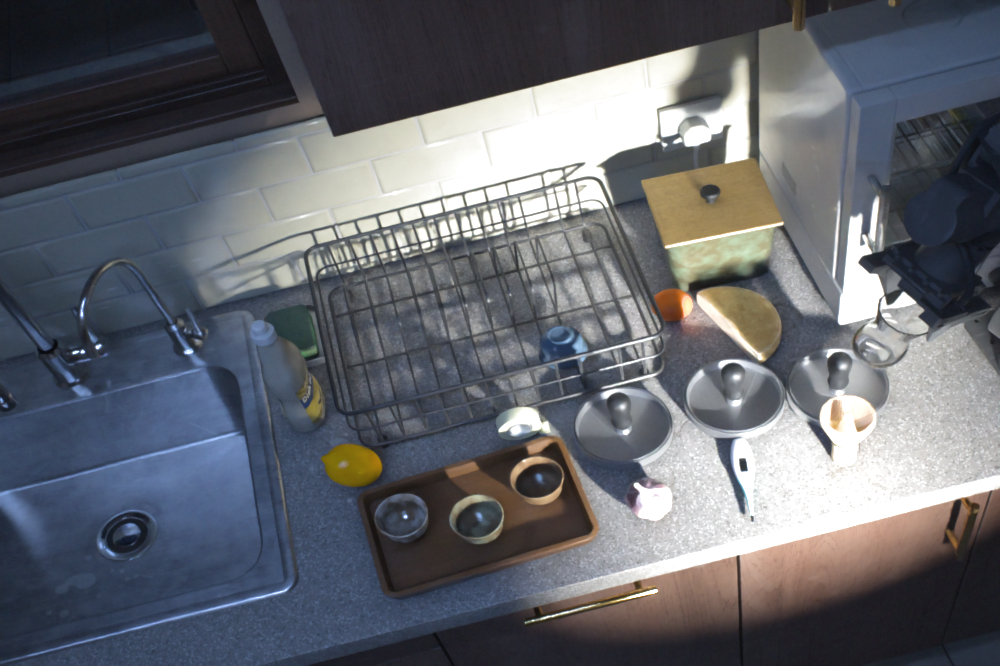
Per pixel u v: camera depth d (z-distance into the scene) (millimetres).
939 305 1284
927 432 1616
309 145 1698
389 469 1703
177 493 1932
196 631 1598
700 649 1947
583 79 1706
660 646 1901
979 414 1620
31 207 1684
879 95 1380
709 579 1735
